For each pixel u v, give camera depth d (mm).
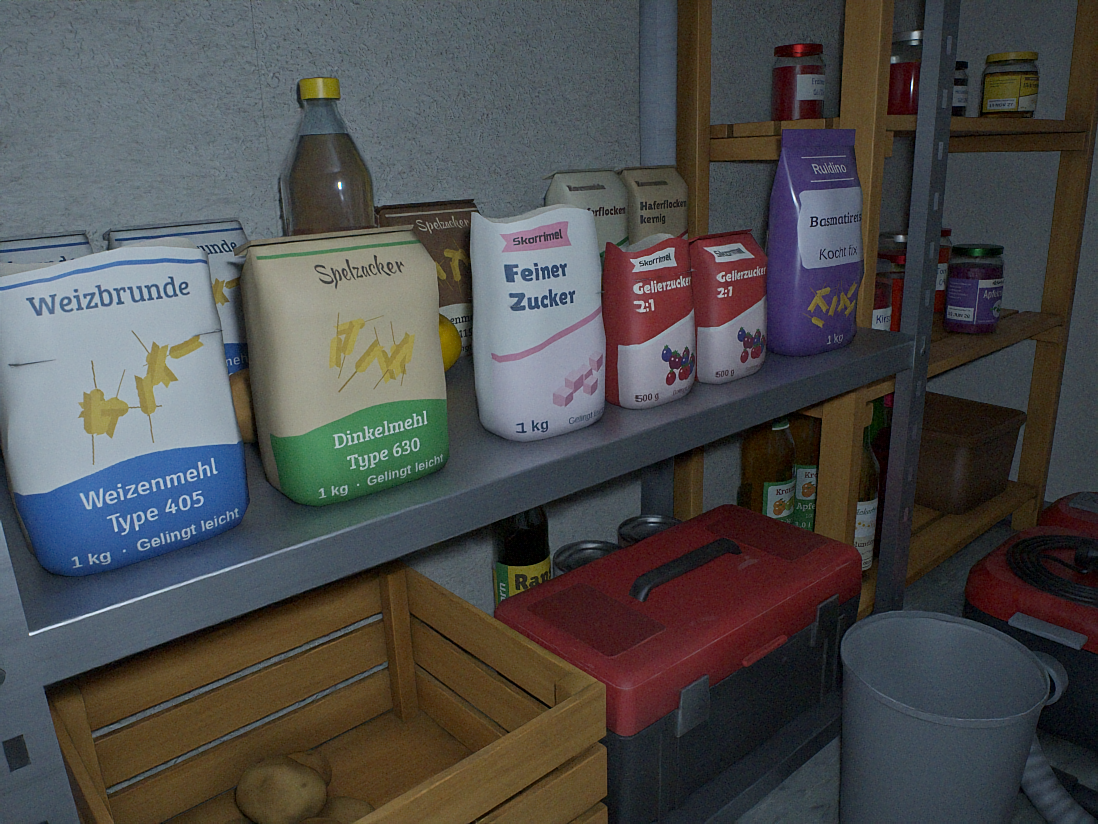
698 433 670
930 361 1175
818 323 821
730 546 945
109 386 413
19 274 386
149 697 772
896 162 1559
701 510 1293
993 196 1548
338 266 487
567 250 592
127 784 836
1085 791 899
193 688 799
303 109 815
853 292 843
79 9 675
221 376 456
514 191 1000
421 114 899
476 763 617
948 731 733
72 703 704
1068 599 965
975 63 1519
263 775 749
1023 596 991
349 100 843
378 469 518
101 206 717
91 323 405
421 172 914
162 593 414
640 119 1102
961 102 1431
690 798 838
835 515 1080
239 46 763
